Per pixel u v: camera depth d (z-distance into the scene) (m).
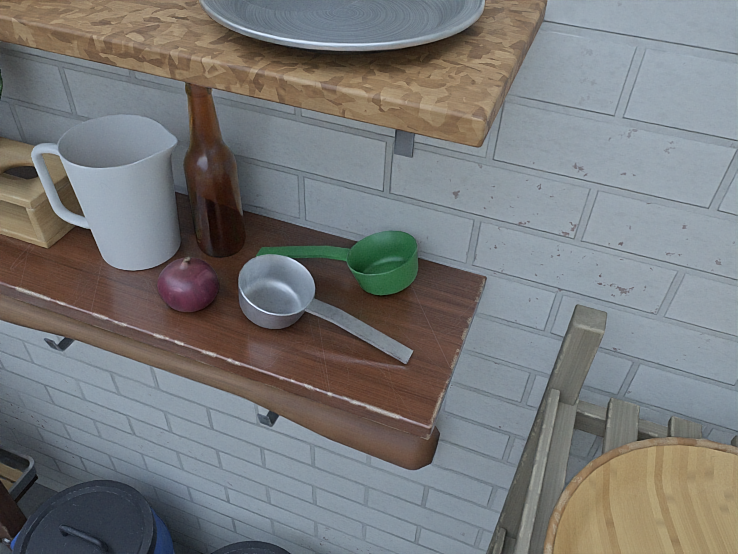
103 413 1.438
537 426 0.812
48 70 0.831
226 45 0.457
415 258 0.718
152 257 0.756
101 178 0.662
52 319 1.087
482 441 0.998
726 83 0.552
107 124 0.737
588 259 0.716
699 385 0.772
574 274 0.735
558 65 0.593
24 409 1.591
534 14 0.526
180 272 0.688
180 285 0.682
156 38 0.461
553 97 0.614
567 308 0.770
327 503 1.321
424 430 0.621
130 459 1.549
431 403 0.637
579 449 0.927
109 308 0.716
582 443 0.916
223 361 0.672
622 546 0.634
